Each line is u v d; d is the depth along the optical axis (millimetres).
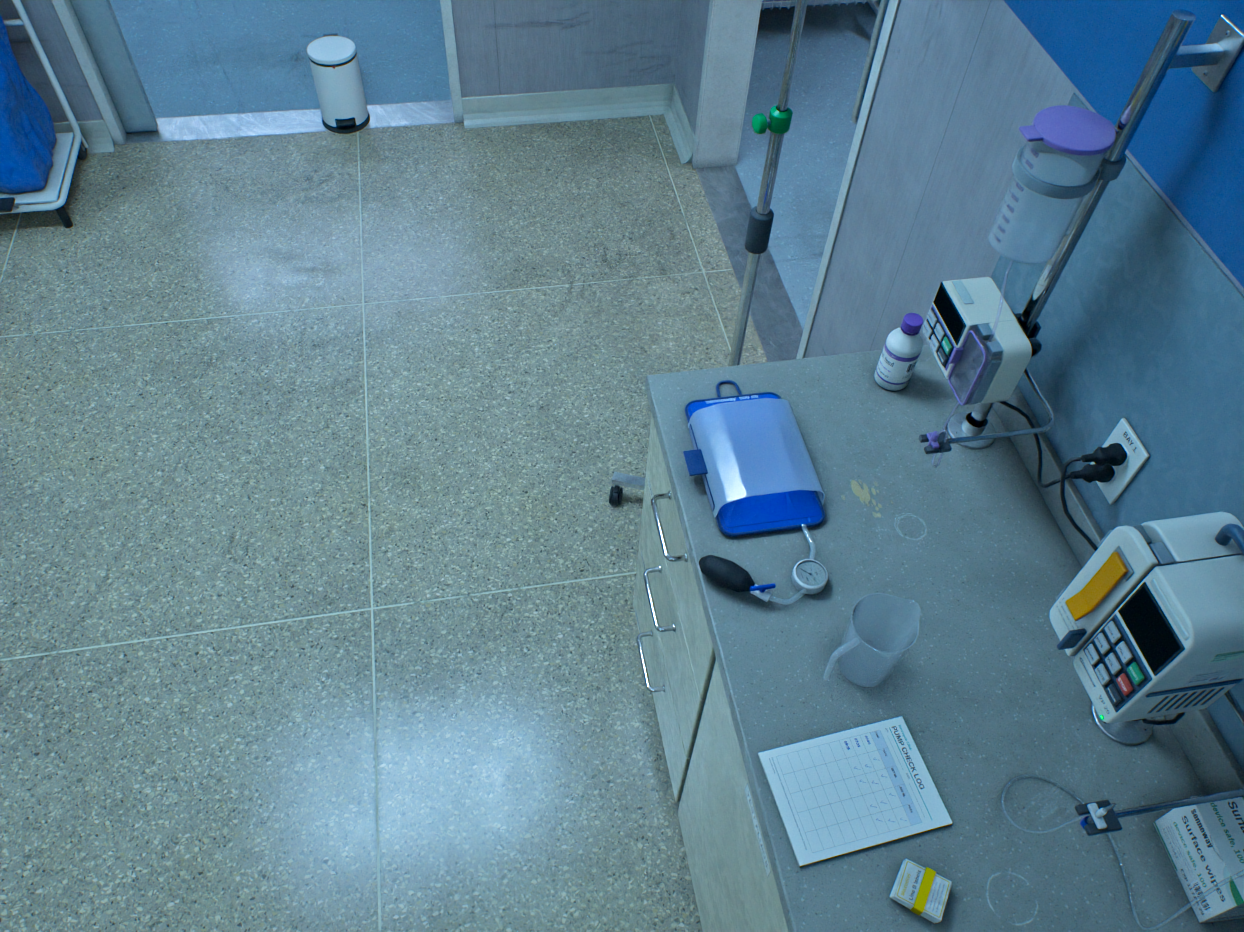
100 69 3384
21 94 3076
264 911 1986
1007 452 1627
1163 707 1092
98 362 2892
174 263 3169
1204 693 1079
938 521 1535
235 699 2261
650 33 3572
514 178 3511
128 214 3311
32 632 2349
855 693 1350
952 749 1306
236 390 2844
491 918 1992
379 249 3248
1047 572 1484
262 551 2510
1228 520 1040
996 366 1385
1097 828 1034
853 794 1258
